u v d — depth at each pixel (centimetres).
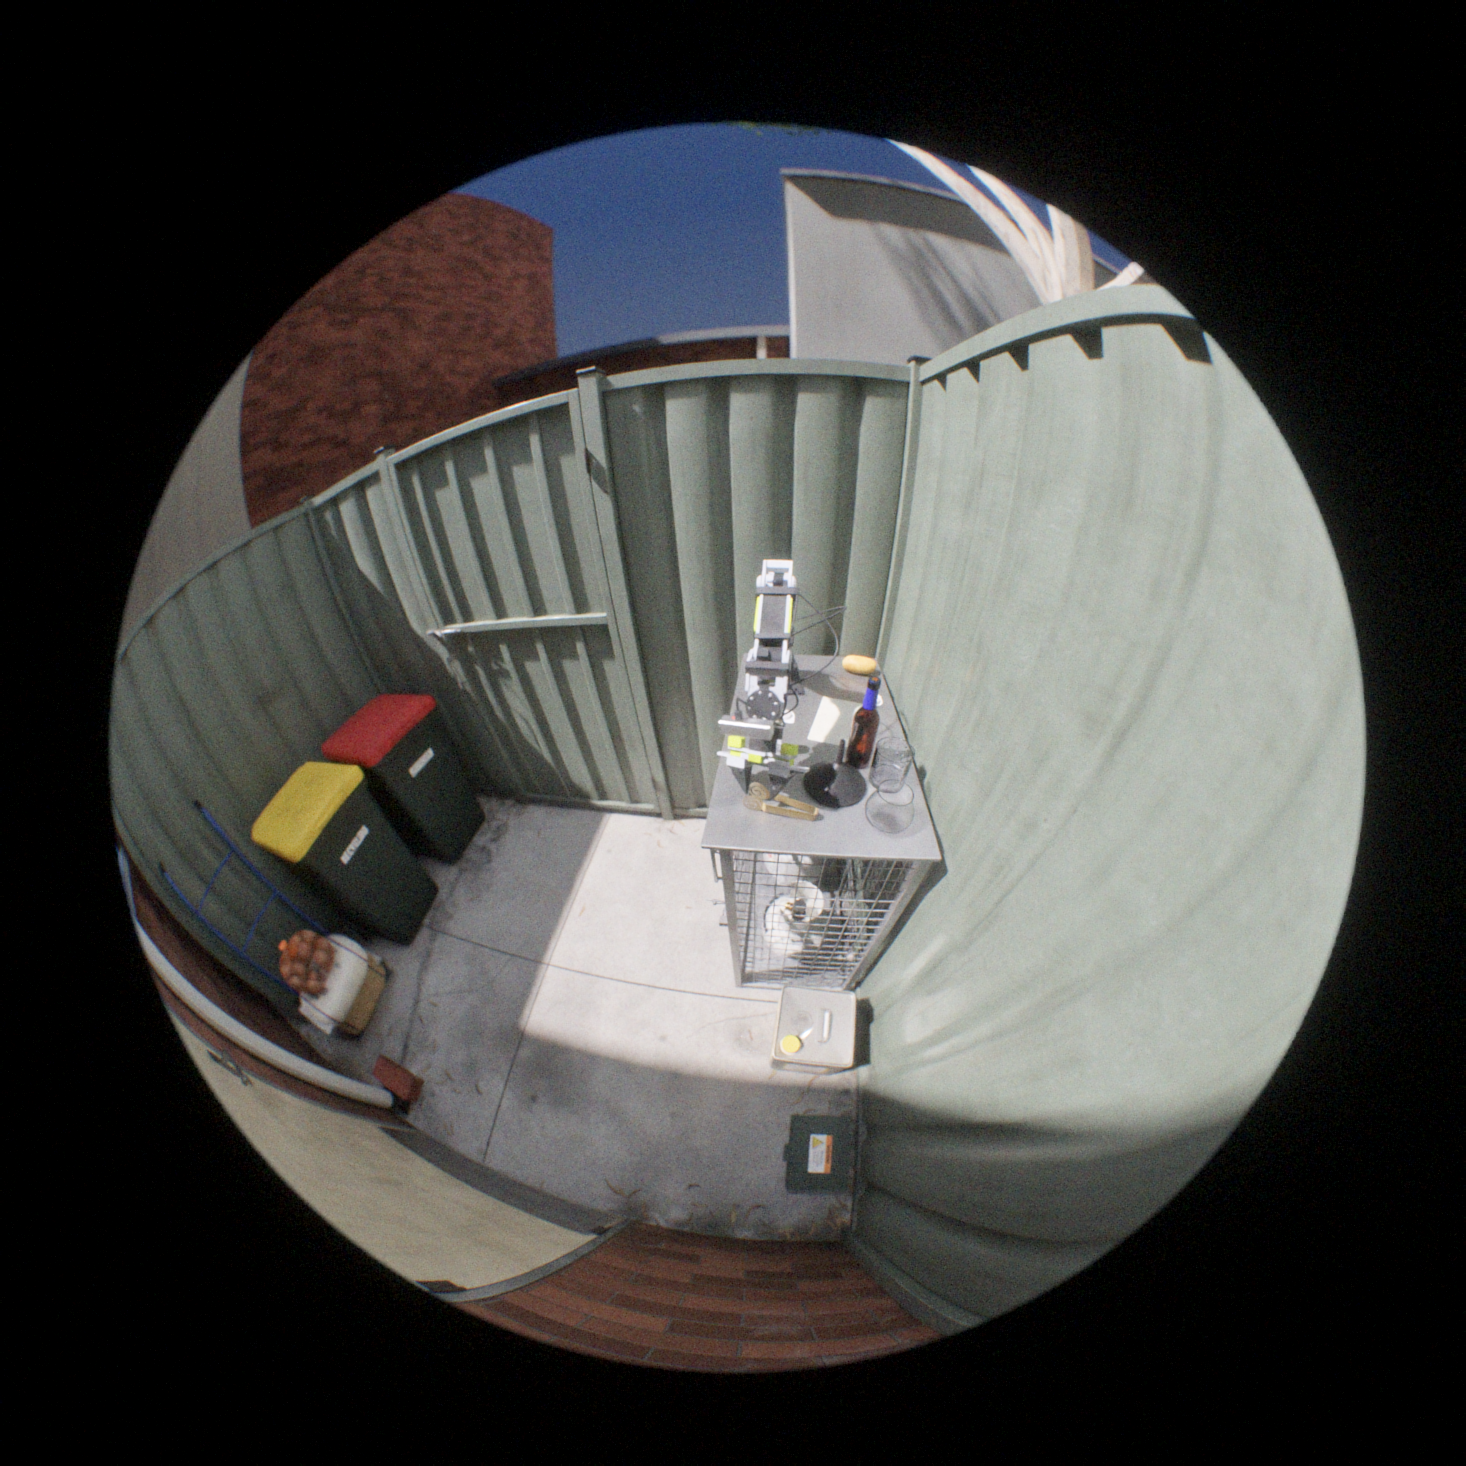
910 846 71.4
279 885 108.5
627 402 90.6
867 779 85.9
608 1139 96.3
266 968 89.0
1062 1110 26.0
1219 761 18.2
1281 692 11.6
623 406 91.4
